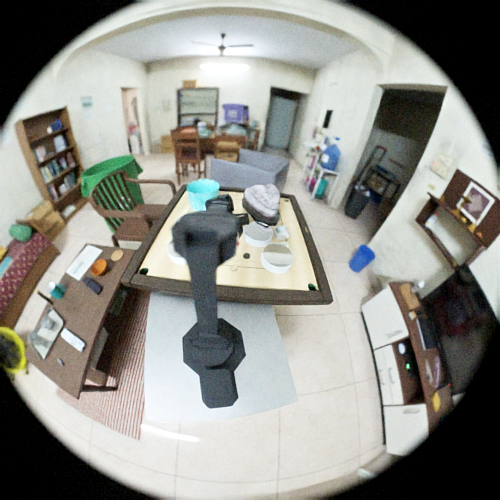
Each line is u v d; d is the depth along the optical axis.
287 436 0.549
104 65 1.236
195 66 2.520
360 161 3.517
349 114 1.701
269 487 0.277
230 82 2.900
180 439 0.493
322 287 0.586
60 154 1.340
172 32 1.098
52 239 1.352
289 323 1.126
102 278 0.764
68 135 1.280
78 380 0.359
